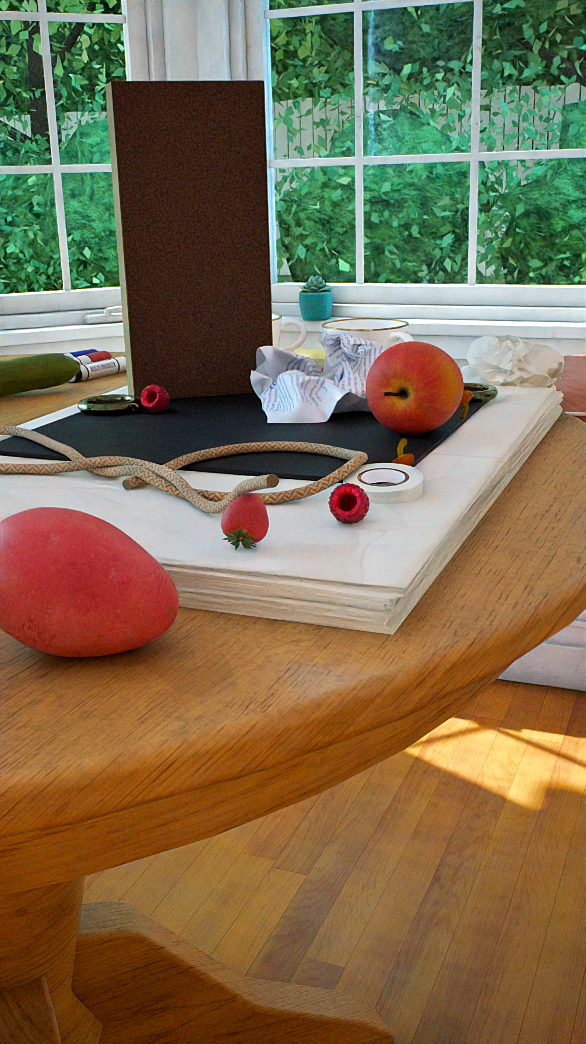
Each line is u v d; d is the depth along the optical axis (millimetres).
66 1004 996
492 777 1797
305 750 431
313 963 1382
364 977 1355
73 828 457
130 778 394
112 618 454
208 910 1488
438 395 725
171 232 868
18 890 457
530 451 803
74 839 459
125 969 1027
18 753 397
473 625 499
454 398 734
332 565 517
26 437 777
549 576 557
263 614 515
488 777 1798
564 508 669
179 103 842
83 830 460
